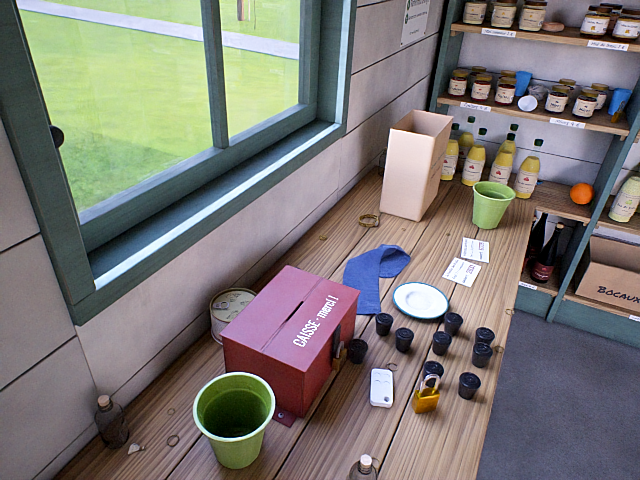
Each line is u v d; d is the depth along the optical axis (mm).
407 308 997
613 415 1866
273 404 663
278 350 731
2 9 425
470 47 2170
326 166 1266
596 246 2304
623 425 1829
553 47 2018
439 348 889
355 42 1200
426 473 701
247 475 685
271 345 740
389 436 751
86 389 683
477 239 1274
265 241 1067
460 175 2297
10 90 452
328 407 792
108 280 647
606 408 1894
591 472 1656
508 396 1922
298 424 762
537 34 1746
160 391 804
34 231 532
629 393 1964
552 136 2192
